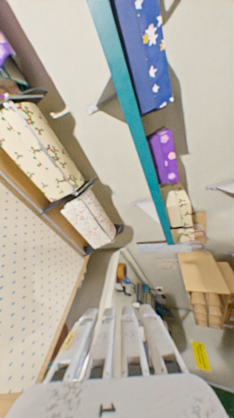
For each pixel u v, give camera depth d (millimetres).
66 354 68
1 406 295
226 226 674
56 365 63
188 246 735
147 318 95
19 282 379
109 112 453
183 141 463
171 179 374
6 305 341
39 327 400
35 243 449
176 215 453
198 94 376
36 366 370
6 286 350
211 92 368
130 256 1077
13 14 352
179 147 478
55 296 471
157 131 363
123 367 59
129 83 234
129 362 64
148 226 807
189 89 373
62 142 565
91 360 64
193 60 337
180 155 496
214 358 1373
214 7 282
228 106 379
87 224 540
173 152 325
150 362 931
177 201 429
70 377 57
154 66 229
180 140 463
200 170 516
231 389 1197
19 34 375
